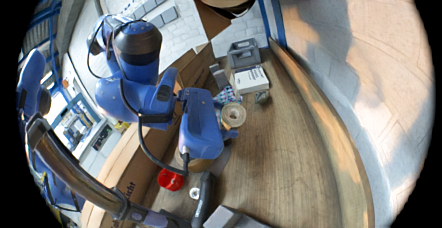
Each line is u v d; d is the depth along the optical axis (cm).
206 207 18.6
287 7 44.1
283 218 14.8
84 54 139.7
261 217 16.5
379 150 8.5
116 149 30.3
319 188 16.7
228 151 33.1
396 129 5.2
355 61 15.2
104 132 106.1
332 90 27.1
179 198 24.0
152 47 18.5
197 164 27.2
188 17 104.2
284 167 24.4
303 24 35.3
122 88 17.0
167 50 128.4
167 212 18.0
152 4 93.0
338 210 10.2
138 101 18.6
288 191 19.4
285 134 31.7
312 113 32.2
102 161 90.4
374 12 6.1
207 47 89.4
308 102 34.9
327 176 17.8
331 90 27.7
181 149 18.9
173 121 46.5
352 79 17.4
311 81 31.2
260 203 19.3
